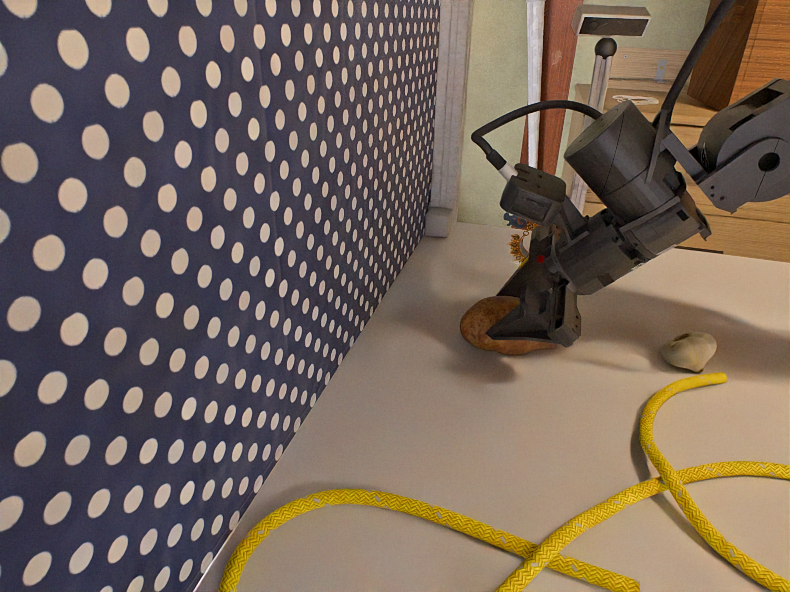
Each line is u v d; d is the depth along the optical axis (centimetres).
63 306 18.5
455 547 32.9
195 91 23.7
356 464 39.0
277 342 36.1
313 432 41.9
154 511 25.4
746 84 89.4
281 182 33.1
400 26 52.4
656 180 36.4
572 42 129.2
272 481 37.4
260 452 36.1
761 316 59.6
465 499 36.3
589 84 131.2
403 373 49.1
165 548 26.7
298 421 42.1
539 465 39.2
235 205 28.4
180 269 24.7
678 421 43.6
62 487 19.6
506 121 40.8
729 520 34.8
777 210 94.7
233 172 27.7
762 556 32.4
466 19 67.7
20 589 18.3
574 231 43.0
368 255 53.8
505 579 31.0
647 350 53.1
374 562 31.9
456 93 72.5
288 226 35.1
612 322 57.9
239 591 30.1
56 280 18.0
